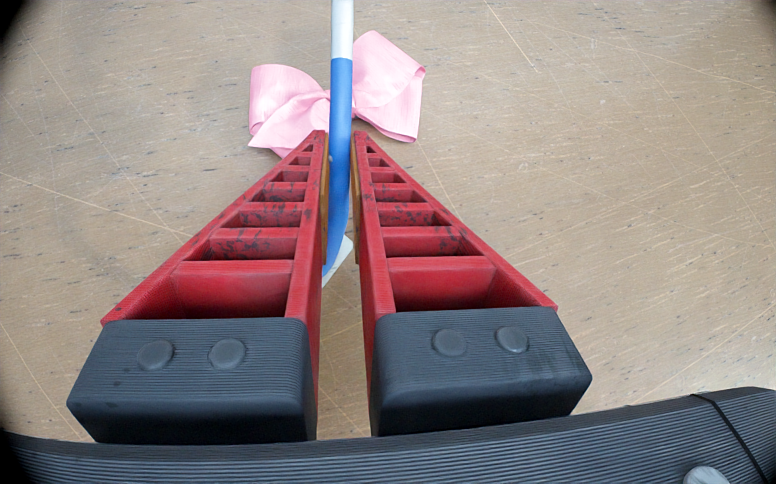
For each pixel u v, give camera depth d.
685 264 0.207
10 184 0.157
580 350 0.189
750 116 0.235
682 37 0.235
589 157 0.207
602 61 0.219
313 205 0.080
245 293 0.062
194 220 0.170
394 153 0.189
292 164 0.102
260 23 0.189
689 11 0.242
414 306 0.069
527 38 0.213
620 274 0.199
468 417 0.050
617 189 0.207
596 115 0.212
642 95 0.220
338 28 0.114
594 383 0.187
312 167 0.098
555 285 0.192
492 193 0.194
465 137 0.197
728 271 0.211
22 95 0.164
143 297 0.052
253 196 0.082
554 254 0.194
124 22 0.178
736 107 0.234
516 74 0.208
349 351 0.171
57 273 0.156
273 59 0.187
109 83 0.173
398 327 0.052
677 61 0.231
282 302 0.064
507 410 0.051
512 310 0.056
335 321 0.173
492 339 0.051
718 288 0.208
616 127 0.213
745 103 0.237
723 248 0.213
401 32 0.201
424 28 0.203
